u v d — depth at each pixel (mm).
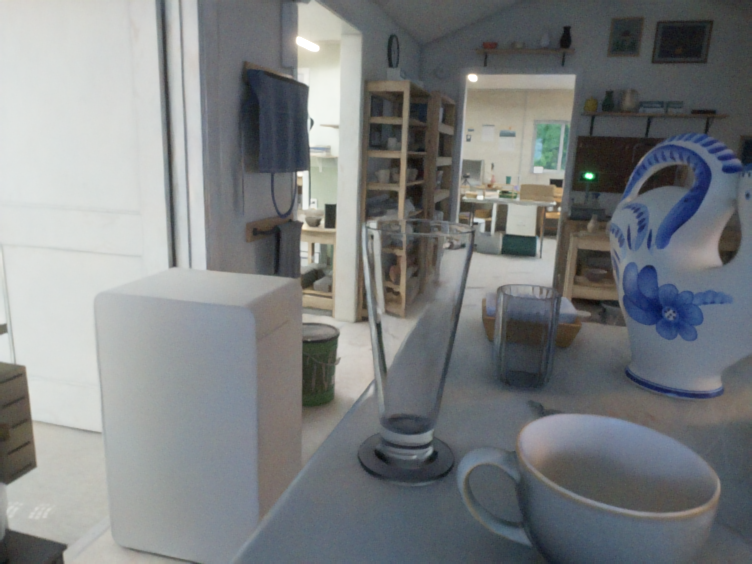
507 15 5395
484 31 5481
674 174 5267
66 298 2436
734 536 365
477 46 5527
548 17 5303
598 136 5376
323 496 390
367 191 4285
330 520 365
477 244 7659
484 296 5298
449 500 391
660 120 5227
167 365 1632
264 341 1599
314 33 5578
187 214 2230
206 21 2087
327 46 5930
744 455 468
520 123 9591
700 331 538
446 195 5681
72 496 2089
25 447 1143
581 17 5228
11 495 2081
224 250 2393
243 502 1675
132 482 1755
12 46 2235
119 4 2089
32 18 2188
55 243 2376
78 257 2376
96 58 2159
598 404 554
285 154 2661
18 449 1123
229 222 2411
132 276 2331
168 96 2238
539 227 9865
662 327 566
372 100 4208
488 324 715
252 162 2555
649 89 5199
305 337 2851
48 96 2245
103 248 2323
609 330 798
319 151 5998
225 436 1639
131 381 1673
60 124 2259
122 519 1797
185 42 2086
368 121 4064
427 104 4979
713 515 277
